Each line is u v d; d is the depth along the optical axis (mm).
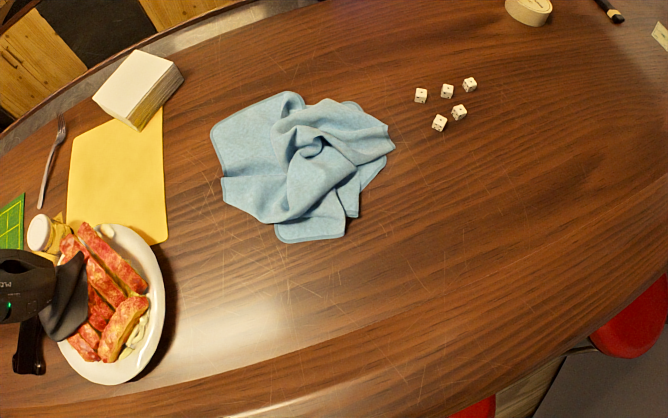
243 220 409
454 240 387
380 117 446
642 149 413
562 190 399
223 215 412
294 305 373
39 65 1496
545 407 1013
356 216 395
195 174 434
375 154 412
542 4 476
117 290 352
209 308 376
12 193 454
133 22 1628
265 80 479
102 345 332
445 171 416
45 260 304
